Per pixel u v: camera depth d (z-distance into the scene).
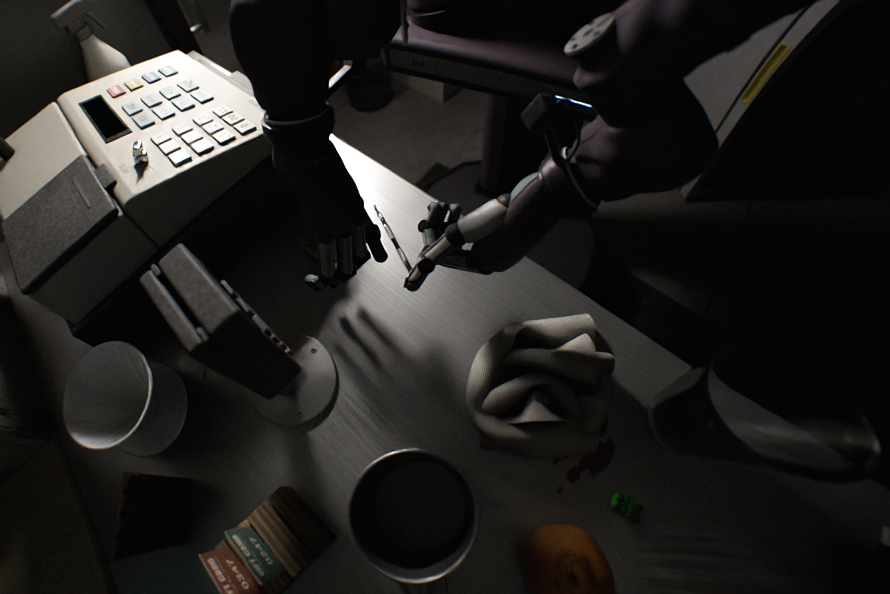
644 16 0.239
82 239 0.400
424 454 0.311
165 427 0.419
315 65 0.329
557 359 0.391
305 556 0.331
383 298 0.515
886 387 1.012
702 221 1.406
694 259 1.330
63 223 0.416
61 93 0.800
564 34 0.590
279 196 0.580
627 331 0.430
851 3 0.821
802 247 1.264
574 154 0.325
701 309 1.224
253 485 0.406
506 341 0.424
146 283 0.290
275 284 0.552
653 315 1.250
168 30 0.921
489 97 1.056
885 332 1.083
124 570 0.368
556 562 0.274
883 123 1.500
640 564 0.306
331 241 0.406
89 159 0.493
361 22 0.298
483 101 1.981
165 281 0.301
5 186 0.491
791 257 1.251
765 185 1.432
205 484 0.412
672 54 0.235
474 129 1.885
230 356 0.284
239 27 0.308
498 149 1.177
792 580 0.291
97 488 0.421
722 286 1.250
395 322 0.494
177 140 0.502
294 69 0.327
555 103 0.284
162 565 0.366
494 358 0.419
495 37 0.643
